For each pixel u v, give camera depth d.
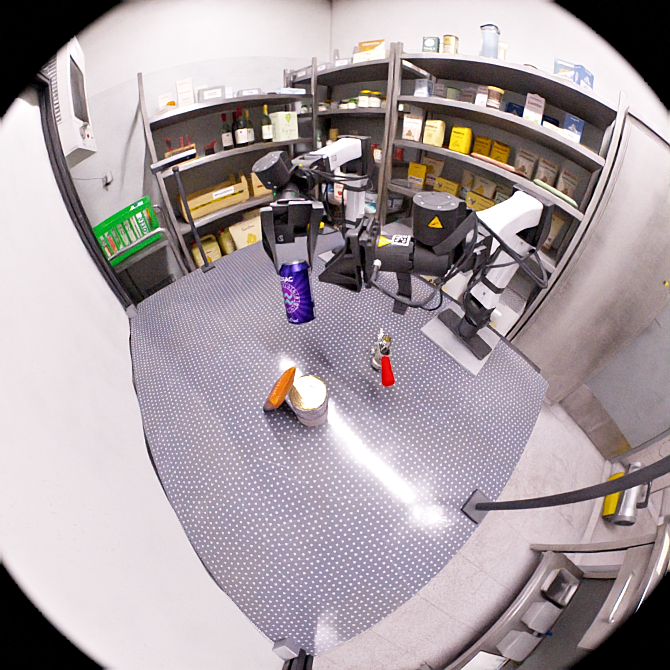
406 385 0.540
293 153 1.619
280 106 1.196
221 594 0.211
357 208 0.647
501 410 0.486
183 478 0.373
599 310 0.579
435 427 0.471
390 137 0.956
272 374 0.552
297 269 0.374
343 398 0.518
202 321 0.661
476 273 0.331
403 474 0.408
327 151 0.409
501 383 0.536
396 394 0.525
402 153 1.220
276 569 0.277
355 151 0.465
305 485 0.395
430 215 0.218
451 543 0.302
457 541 0.303
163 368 0.546
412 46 0.567
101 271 0.502
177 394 0.500
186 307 0.703
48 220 0.186
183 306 0.707
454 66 0.448
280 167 0.323
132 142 0.696
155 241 0.838
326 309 0.695
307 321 0.424
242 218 1.799
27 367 0.115
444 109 0.718
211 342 0.609
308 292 0.403
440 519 0.340
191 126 0.919
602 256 0.471
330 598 0.240
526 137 0.596
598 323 0.603
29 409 0.098
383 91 1.017
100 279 0.500
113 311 0.539
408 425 0.476
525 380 0.539
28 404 0.099
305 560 0.295
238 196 1.326
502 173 0.665
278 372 0.556
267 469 0.410
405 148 1.290
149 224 0.827
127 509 0.199
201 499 0.351
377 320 0.671
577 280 0.635
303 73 0.929
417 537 0.321
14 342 0.091
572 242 0.567
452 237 0.237
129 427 0.371
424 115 0.963
